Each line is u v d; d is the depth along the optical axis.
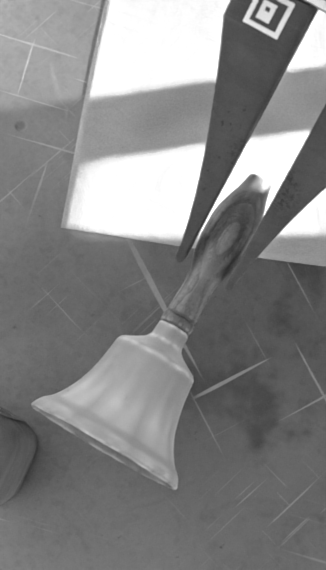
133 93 0.841
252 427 0.819
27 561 0.809
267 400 0.820
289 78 0.842
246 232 0.671
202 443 0.817
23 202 0.833
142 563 0.809
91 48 0.844
